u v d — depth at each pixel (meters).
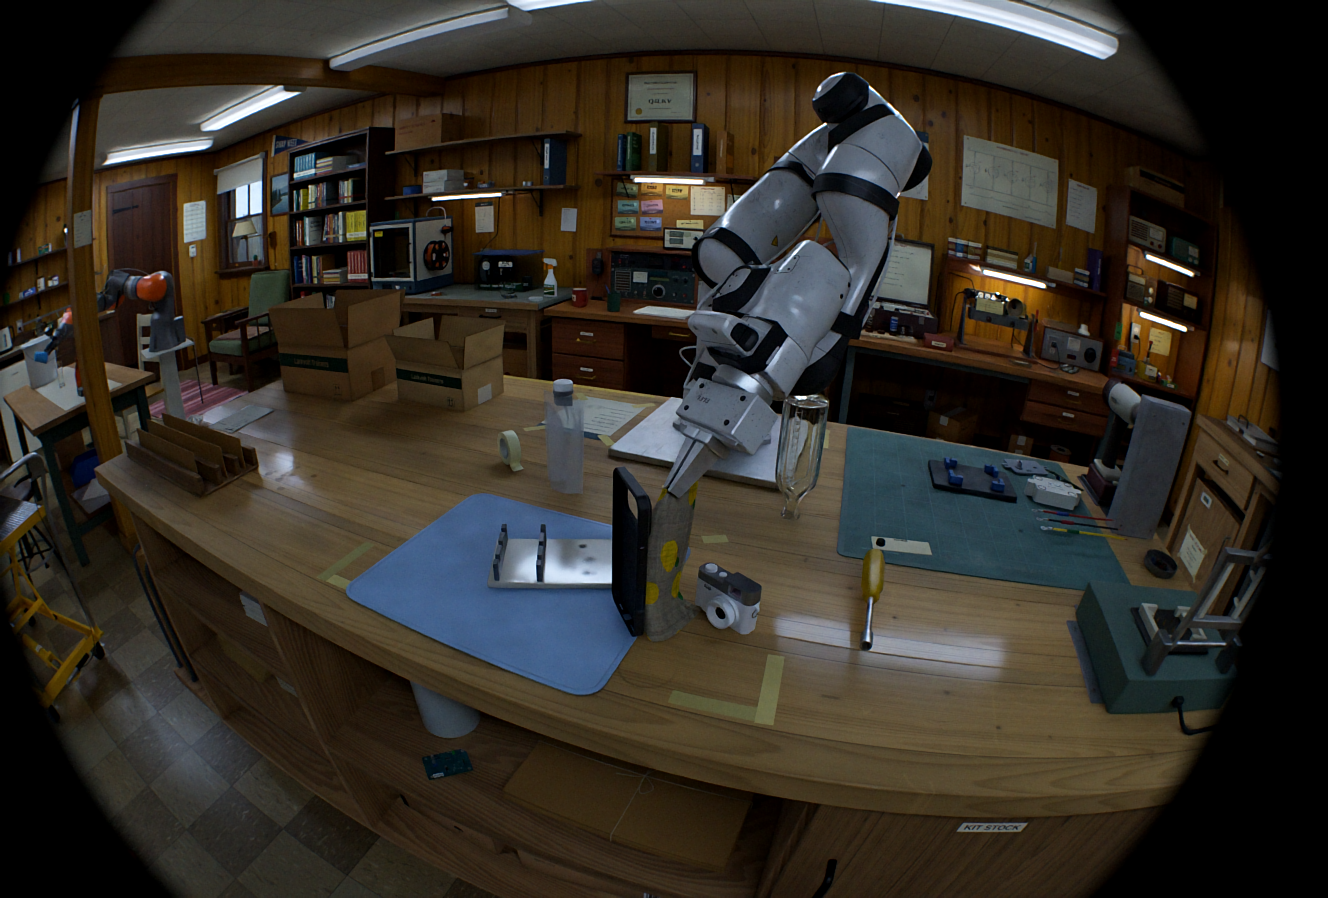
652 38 2.722
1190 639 0.419
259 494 0.851
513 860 1.003
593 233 3.582
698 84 3.016
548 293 3.394
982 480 0.946
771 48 2.723
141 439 0.933
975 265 2.826
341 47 2.314
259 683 1.084
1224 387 1.874
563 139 3.413
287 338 1.275
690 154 3.201
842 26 2.125
